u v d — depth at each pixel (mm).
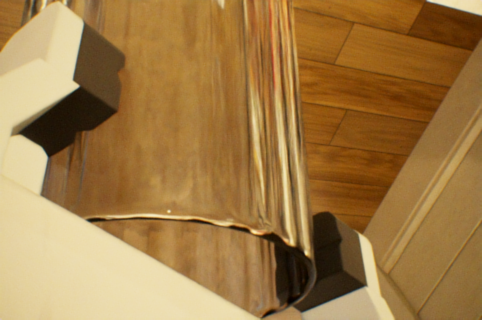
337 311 159
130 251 88
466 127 1754
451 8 1651
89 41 117
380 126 1801
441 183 1813
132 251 89
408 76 1731
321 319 161
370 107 1747
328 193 1882
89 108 114
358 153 1831
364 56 1641
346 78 1661
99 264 82
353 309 156
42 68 104
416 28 1648
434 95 1805
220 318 95
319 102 1676
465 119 1759
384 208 1974
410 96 1775
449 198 1792
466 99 1763
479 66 1739
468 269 1721
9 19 1282
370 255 165
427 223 1847
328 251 156
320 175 1829
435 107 1833
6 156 89
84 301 78
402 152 1891
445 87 1802
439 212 1815
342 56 1617
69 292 77
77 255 80
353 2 1538
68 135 118
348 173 1864
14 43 121
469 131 1747
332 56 1606
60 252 78
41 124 116
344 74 1652
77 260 80
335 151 1796
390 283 1924
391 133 1831
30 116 97
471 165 1743
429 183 1839
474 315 1695
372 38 1618
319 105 1681
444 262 1786
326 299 160
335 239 159
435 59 1730
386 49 1653
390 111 1781
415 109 1810
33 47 113
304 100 1655
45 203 81
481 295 1683
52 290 75
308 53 1576
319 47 1577
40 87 101
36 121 116
